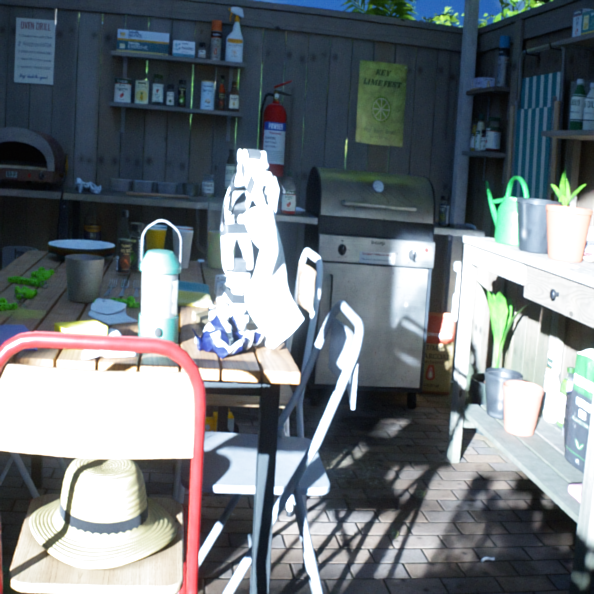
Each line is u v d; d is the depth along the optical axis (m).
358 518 2.987
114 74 4.640
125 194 4.319
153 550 1.483
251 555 1.856
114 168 4.708
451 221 4.963
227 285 1.890
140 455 1.304
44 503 1.665
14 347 1.240
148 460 3.356
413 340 4.288
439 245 5.066
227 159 4.800
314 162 4.881
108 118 4.667
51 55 4.565
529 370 4.060
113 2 4.568
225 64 4.600
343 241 4.152
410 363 4.302
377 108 4.893
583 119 3.270
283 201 4.135
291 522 2.907
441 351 4.684
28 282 2.258
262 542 1.693
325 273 4.170
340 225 4.186
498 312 3.984
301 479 1.933
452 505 3.169
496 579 2.598
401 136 4.937
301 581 2.499
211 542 2.257
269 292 1.707
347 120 4.880
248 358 1.677
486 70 4.784
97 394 1.273
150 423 1.302
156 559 1.488
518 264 3.010
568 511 2.571
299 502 1.880
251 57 4.747
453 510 3.122
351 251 4.166
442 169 5.008
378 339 4.258
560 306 2.659
